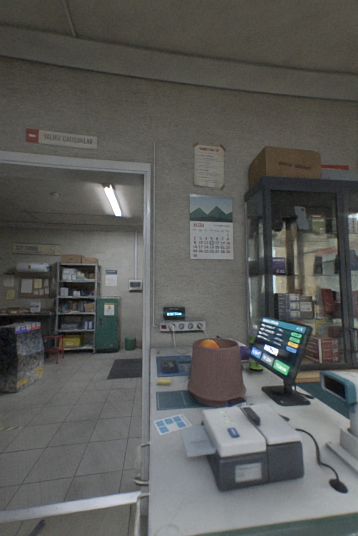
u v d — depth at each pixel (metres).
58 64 1.409
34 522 1.263
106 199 3.649
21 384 2.891
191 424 0.576
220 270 1.461
